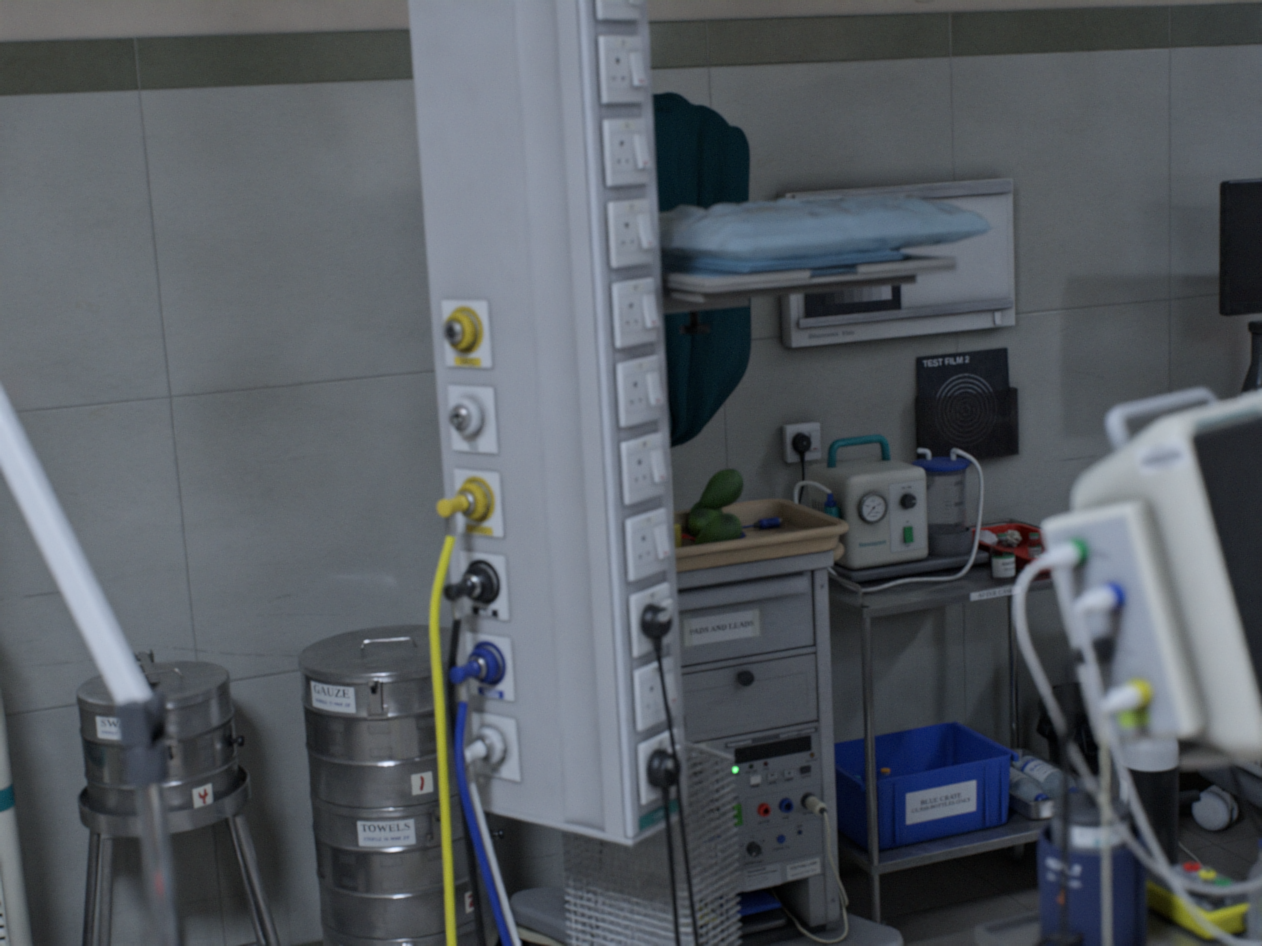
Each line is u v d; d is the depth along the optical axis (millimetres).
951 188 4078
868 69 4034
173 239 3554
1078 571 1505
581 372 2356
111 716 3283
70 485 3554
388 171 3685
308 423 3703
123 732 1742
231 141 3565
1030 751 4214
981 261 4151
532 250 2377
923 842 3841
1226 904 2005
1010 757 3881
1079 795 2015
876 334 4083
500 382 2445
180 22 3504
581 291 2332
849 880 4280
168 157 3527
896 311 4075
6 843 3283
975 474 4290
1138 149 4317
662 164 3390
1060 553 1475
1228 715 1445
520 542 2474
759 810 3391
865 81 4035
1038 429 4334
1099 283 4334
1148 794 3176
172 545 3642
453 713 2520
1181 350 4448
